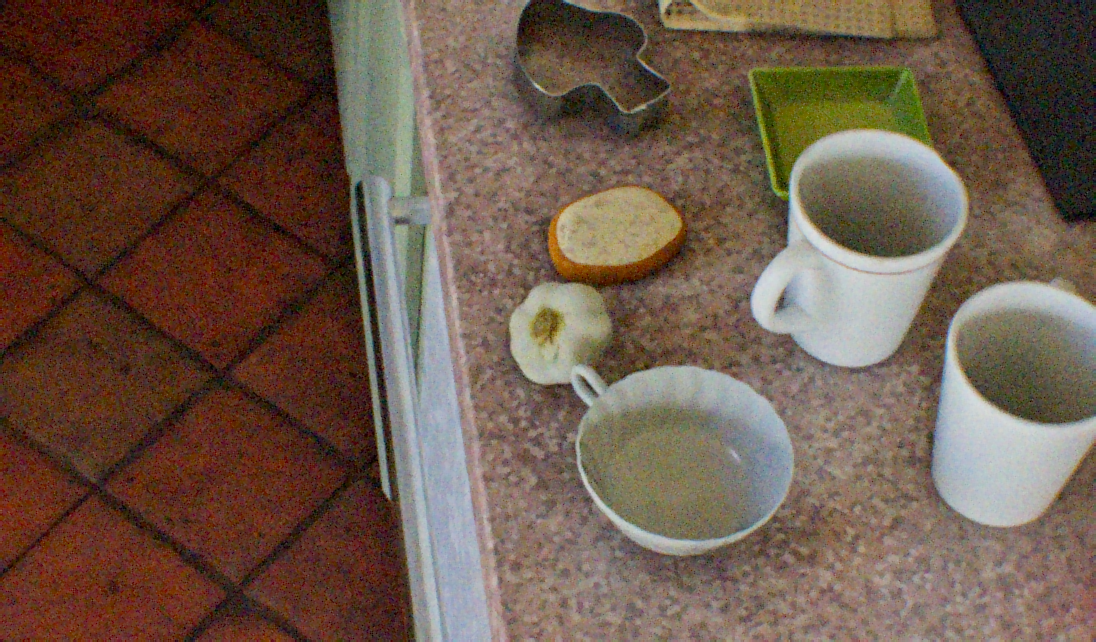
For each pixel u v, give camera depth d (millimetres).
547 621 1017
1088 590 1047
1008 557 1055
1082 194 1187
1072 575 1051
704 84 1224
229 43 2434
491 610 1043
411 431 1324
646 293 1134
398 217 1430
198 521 2070
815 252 1050
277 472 2108
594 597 1026
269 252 2265
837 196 1109
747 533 1003
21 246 2246
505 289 1129
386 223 1417
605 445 1049
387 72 1728
